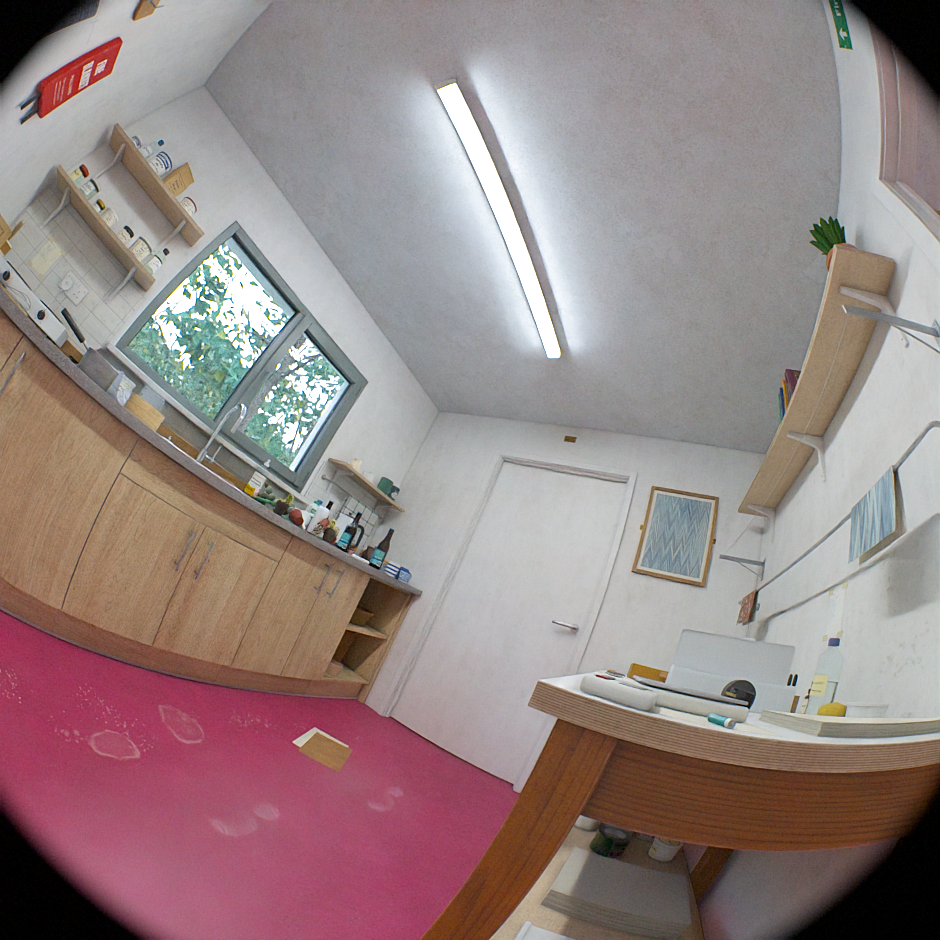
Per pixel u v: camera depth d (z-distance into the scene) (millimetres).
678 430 2116
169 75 647
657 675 942
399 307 2233
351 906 368
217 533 1200
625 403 2143
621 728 254
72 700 467
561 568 2144
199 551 1135
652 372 1825
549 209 1291
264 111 1142
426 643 2193
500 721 1742
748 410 1677
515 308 1873
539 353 2103
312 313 2032
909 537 375
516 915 324
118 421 841
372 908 383
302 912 289
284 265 1796
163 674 996
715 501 1873
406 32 739
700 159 829
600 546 2118
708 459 2042
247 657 1315
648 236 1199
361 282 2144
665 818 207
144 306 1200
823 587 758
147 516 954
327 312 2122
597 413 2353
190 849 313
